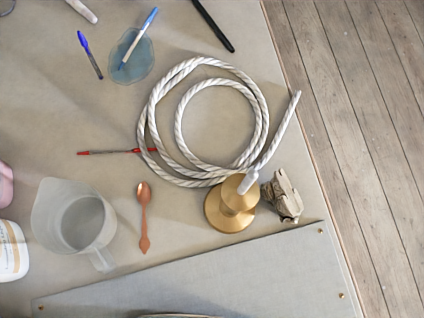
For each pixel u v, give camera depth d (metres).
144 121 0.689
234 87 0.716
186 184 0.664
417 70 1.790
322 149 1.675
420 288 1.556
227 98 0.718
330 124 1.704
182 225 0.658
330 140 1.687
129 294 0.623
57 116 0.692
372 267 1.567
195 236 0.655
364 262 1.570
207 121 0.705
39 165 0.670
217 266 0.640
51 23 0.735
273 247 0.652
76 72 0.714
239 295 0.631
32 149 0.676
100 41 0.731
